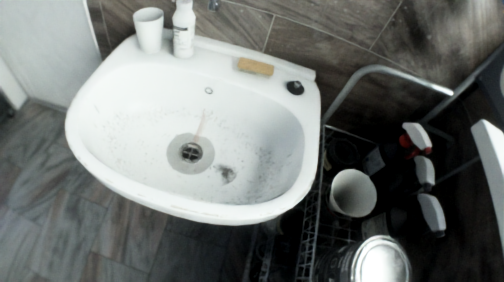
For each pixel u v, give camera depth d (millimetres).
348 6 447
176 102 623
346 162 574
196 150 613
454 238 463
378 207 540
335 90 659
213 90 577
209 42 591
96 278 941
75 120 411
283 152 589
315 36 532
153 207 403
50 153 1191
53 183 1112
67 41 849
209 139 622
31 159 1136
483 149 351
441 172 580
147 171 537
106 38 644
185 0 436
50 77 1097
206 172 574
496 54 319
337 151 584
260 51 605
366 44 512
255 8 504
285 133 585
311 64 605
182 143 600
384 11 431
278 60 608
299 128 537
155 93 601
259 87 558
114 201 1165
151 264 1052
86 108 448
